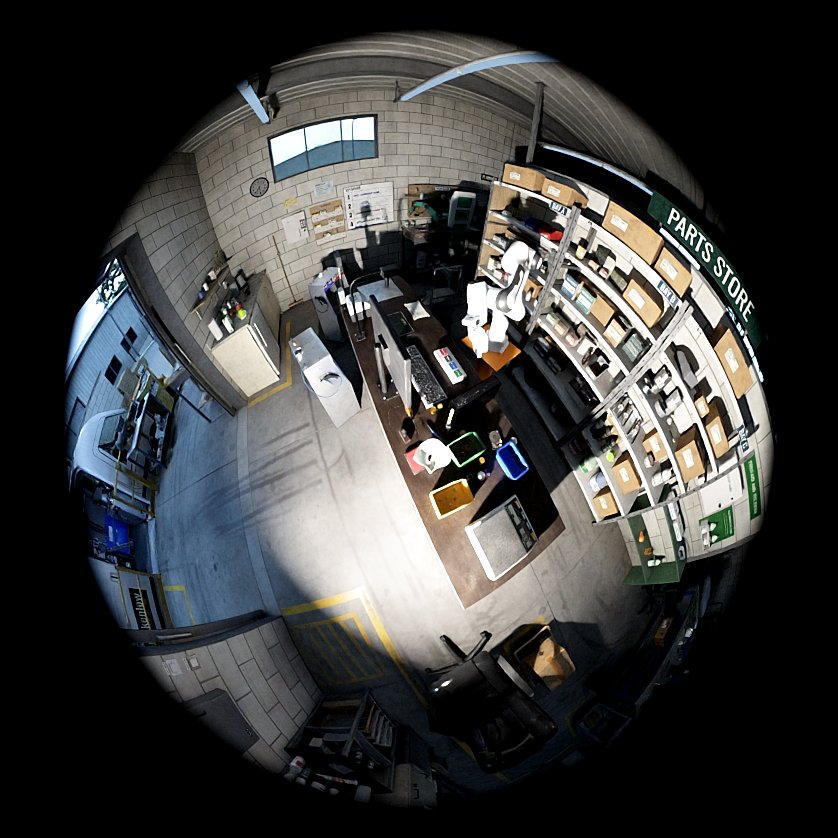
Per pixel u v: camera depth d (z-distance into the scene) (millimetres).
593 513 1592
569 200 771
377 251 3048
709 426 357
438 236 2729
